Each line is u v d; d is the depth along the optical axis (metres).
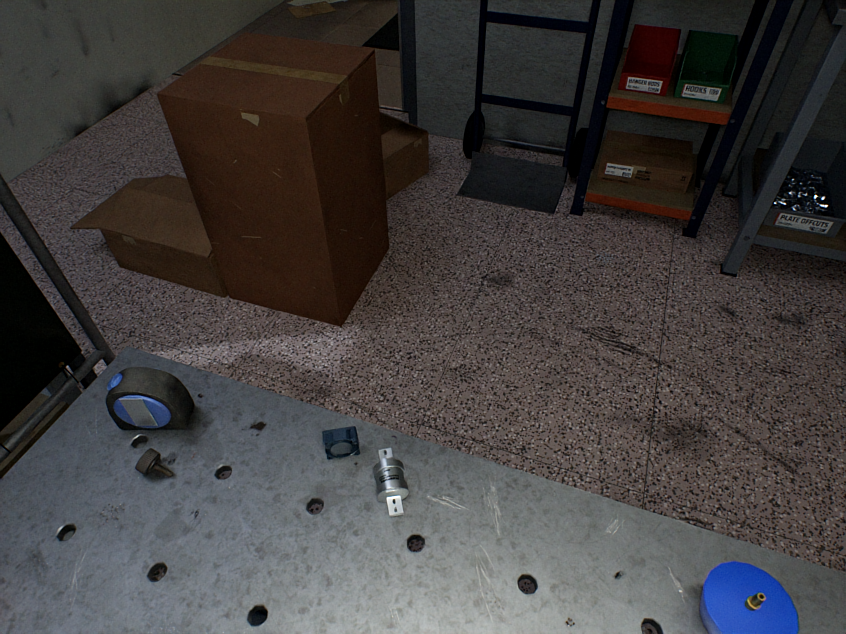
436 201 2.328
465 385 1.688
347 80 1.494
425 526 0.516
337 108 1.479
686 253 2.076
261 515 0.526
